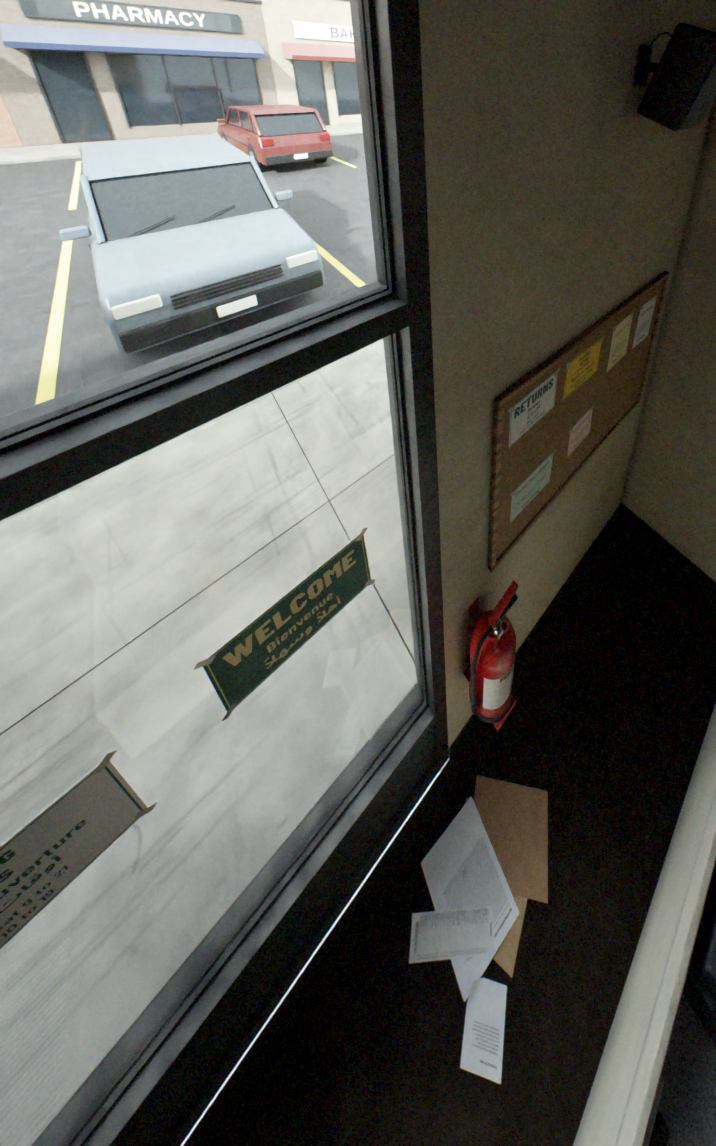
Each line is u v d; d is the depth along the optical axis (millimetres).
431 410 824
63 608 1921
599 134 975
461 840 1371
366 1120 1005
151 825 1384
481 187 735
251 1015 1069
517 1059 1073
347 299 697
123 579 2036
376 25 544
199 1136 985
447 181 672
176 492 2454
